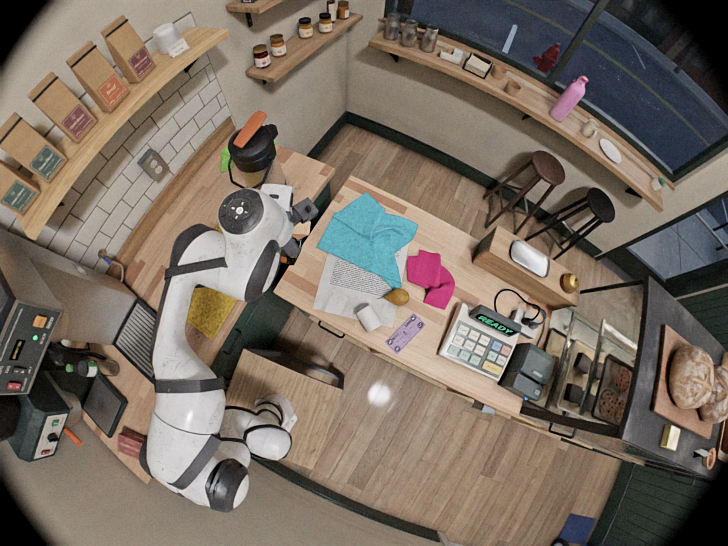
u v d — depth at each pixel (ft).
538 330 3.225
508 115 5.099
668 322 1.710
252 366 3.455
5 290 0.872
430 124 6.554
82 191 2.104
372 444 5.361
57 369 2.026
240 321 3.461
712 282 4.346
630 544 3.269
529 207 7.084
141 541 1.581
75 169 1.508
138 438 2.430
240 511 3.003
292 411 3.277
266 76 3.352
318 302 3.210
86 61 1.241
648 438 1.388
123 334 2.818
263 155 2.725
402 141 7.577
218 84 3.135
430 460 5.277
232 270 1.239
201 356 2.935
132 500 1.997
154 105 2.436
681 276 5.384
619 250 6.085
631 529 3.534
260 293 1.359
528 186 5.275
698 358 1.284
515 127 5.261
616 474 4.999
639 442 1.382
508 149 5.908
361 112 7.319
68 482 1.553
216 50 2.719
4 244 1.175
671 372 1.443
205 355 2.943
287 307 5.343
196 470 0.969
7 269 1.019
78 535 1.153
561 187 5.858
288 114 5.144
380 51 5.196
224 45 2.771
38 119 1.307
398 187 7.267
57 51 1.138
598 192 4.823
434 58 4.238
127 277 3.154
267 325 4.675
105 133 1.618
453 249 3.499
